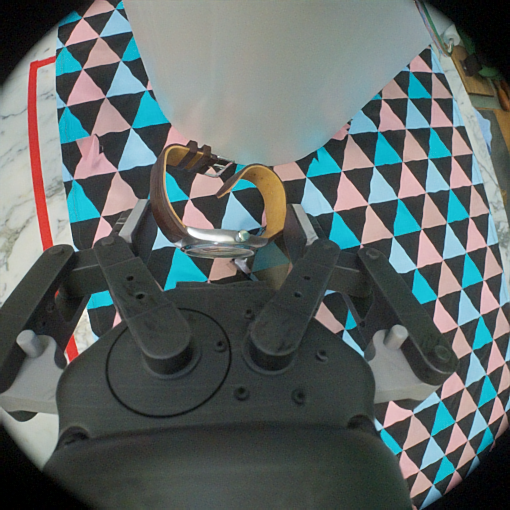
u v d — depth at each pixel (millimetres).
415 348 74
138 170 296
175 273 296
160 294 75
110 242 98
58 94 286
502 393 365
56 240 277
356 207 339
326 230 329
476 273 367
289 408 59
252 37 129
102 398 56
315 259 103
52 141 282
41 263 87
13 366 61
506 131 701
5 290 263
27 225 272
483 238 374
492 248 376
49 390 61
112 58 300
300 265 91
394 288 93
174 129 307
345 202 337
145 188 297
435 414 339
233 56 147
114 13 304
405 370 75
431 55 387
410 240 349
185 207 303
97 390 57
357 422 59
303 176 330
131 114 299
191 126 261
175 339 61
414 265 348
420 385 72
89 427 50
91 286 101
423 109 372
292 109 195
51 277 83
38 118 281
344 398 61
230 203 312
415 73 376
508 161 644
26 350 64
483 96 693
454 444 343
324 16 110
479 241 372
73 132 286
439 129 374
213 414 56
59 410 54
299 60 142
